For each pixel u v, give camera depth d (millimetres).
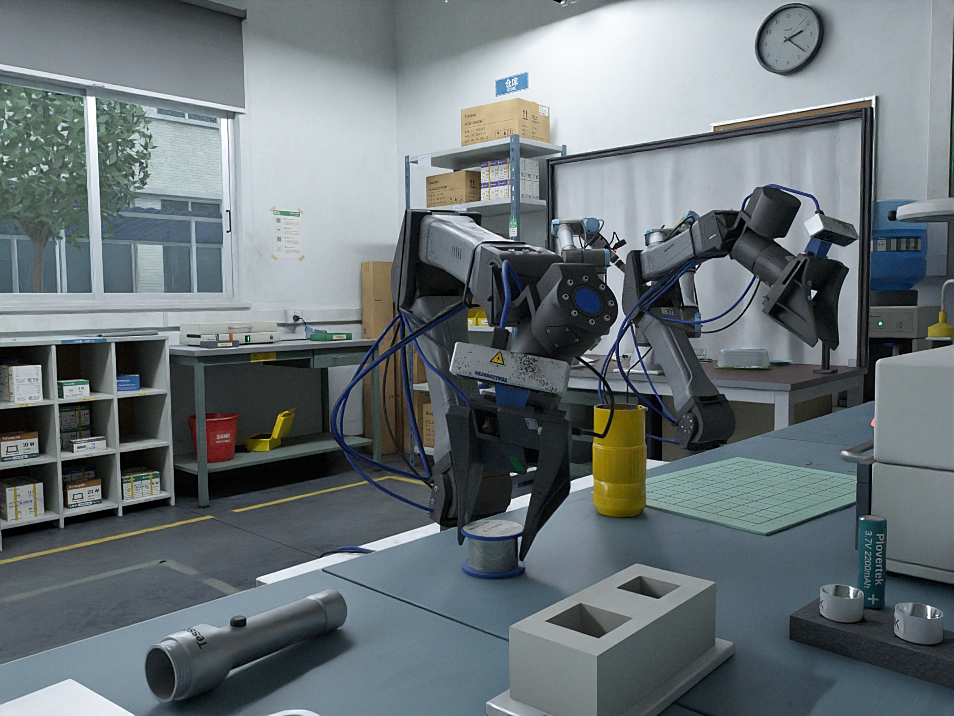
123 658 510
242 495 4186
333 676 482
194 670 443
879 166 3395
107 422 3833
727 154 3186
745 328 3184
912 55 3285
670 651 456
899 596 599
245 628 485
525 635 427
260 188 4740
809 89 3575
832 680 469
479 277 785
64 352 3967
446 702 449
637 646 427
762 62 3676
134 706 449
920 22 3258
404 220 946
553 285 680
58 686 427
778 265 1159
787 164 3024
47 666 500
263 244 4769
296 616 514
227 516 3778
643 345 2741
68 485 3706
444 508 883
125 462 4207
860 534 576
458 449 669
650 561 685
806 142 2979
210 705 449
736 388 2475
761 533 757
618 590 486
